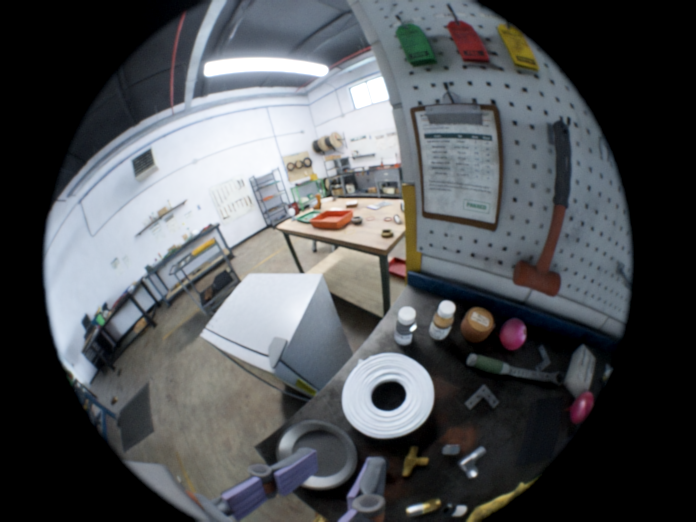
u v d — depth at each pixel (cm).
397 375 25.6
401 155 33.6
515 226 21.4
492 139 14.9
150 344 152.6
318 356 65.3
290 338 48.9
